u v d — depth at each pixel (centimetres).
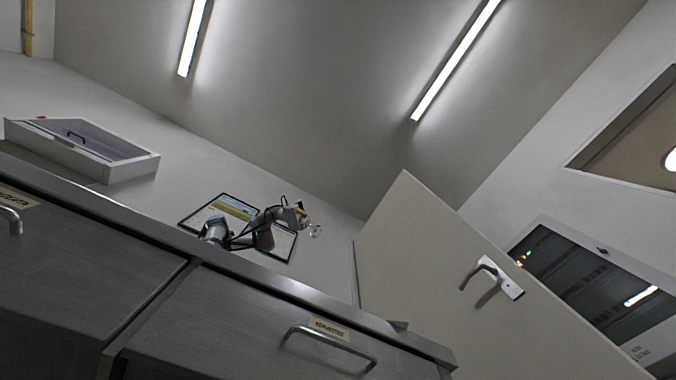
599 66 167.8
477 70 179.0
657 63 135.4
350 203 230.0
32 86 138.8
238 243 83.0
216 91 190.9
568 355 41.5
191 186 136.2
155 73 186.7
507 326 52.8
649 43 144.8
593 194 132.0
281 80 186.0
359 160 211.5
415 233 106.4
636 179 206.0
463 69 179.0
